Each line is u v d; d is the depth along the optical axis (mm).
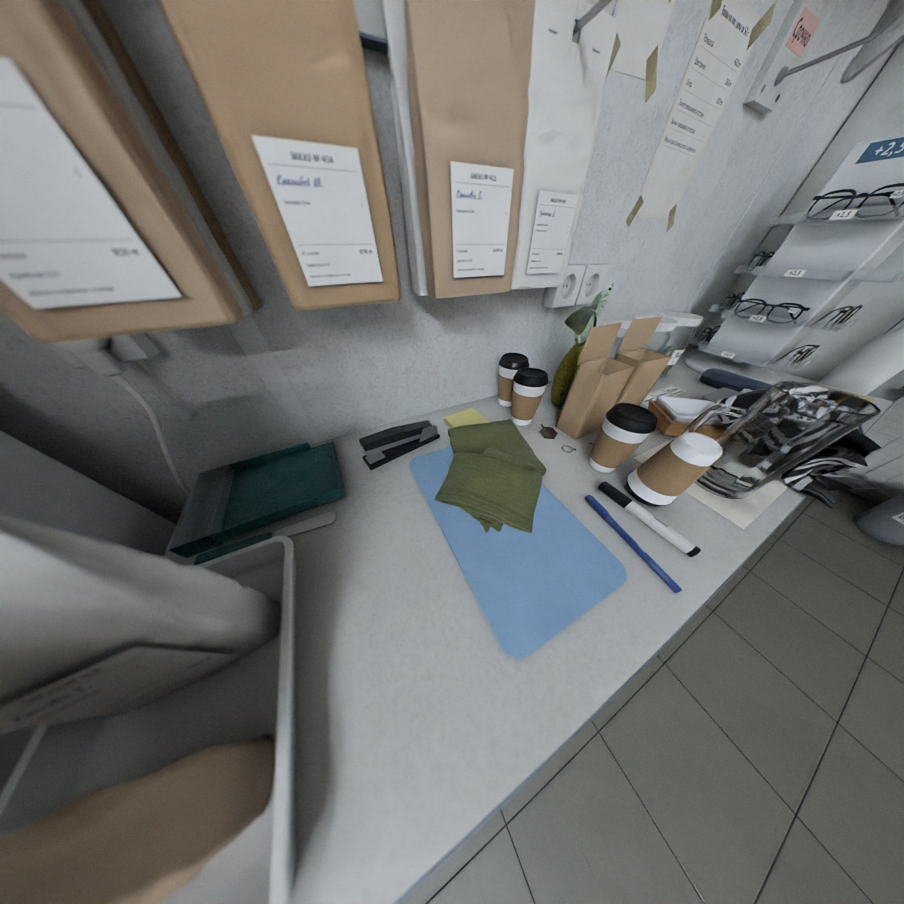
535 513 308
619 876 553
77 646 112
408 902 532
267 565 257
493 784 152
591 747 708
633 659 199
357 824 141
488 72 182
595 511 315
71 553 102
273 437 392
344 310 323
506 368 450
